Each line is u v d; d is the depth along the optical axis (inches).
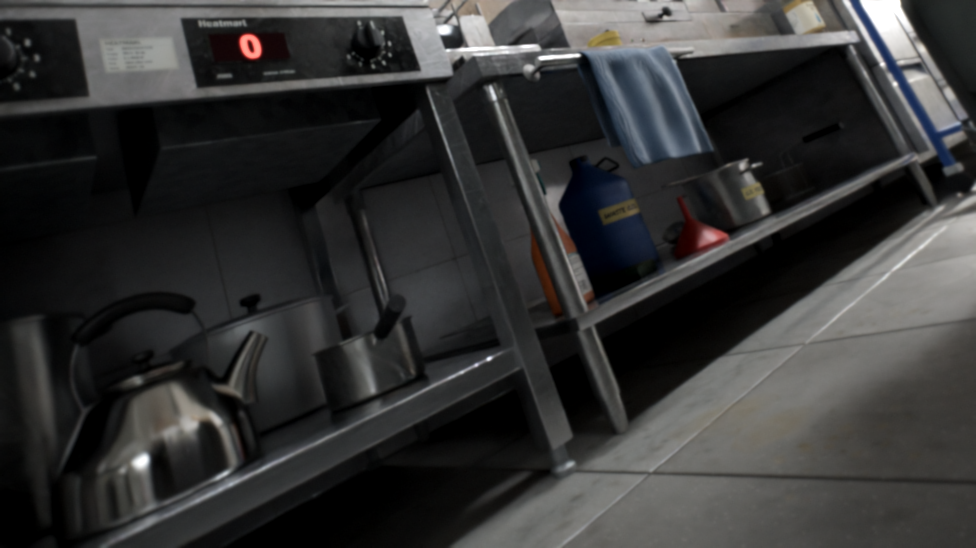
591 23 56.17
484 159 67.02
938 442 20.10
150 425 23.96
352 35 32.99
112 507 22.38
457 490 34.40
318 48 31.41
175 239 48.62
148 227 47.91
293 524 40.50
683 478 24.77
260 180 42.95
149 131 33.43
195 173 36.85
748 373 35.34
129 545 20.23
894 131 74.13
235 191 43.27
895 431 21.94
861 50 80.05
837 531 17.45
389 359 33.05
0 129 28.02
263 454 26.92
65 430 31.25
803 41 67.44
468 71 38.25
